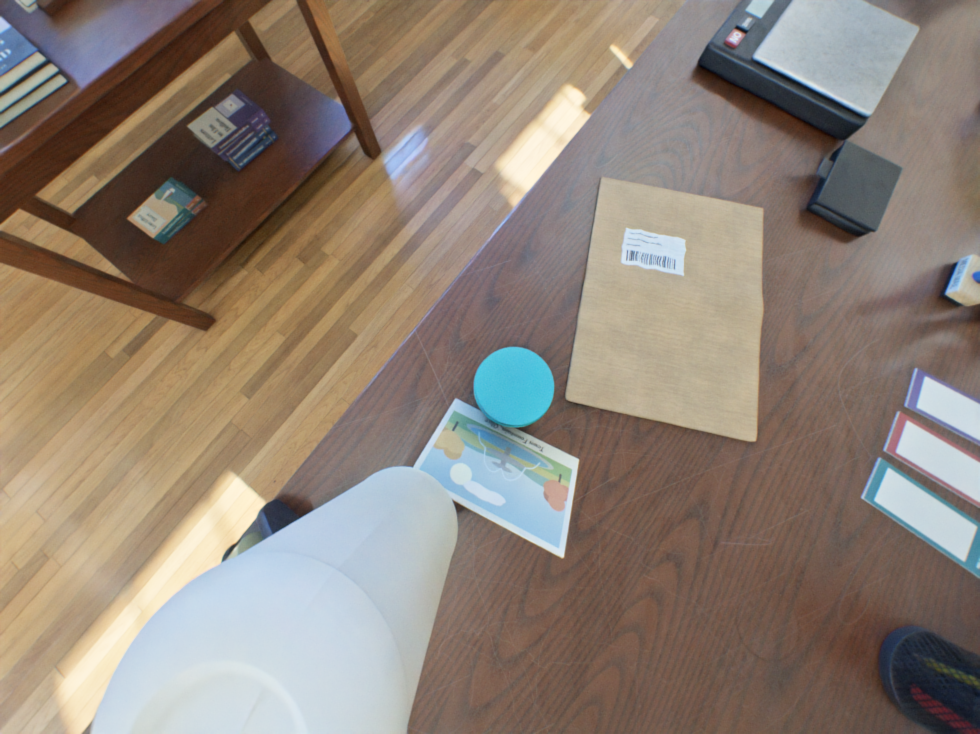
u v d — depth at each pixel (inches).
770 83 16.93
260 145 51.13
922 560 12.66
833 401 14.09
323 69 65.12
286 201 58.09
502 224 16.11
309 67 65.25
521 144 60.83
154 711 3.21
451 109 62.73
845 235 15.95
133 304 41.19
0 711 40.86
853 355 14.56
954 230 16.02
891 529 12.92
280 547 4.20
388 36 67.13
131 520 46.12
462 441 12.64
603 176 16.73
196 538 45.60
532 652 12.00
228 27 33.30
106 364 51.32
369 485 7.55
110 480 47.34
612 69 65.01
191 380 50.74
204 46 32.68
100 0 29.05
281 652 3.23
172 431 48.95
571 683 11.78
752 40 17.18
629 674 11.84
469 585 12.51
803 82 16.28
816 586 12.47
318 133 52.86
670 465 13.50
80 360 51.48
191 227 48.94
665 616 12.26
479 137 61.21
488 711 11.59
